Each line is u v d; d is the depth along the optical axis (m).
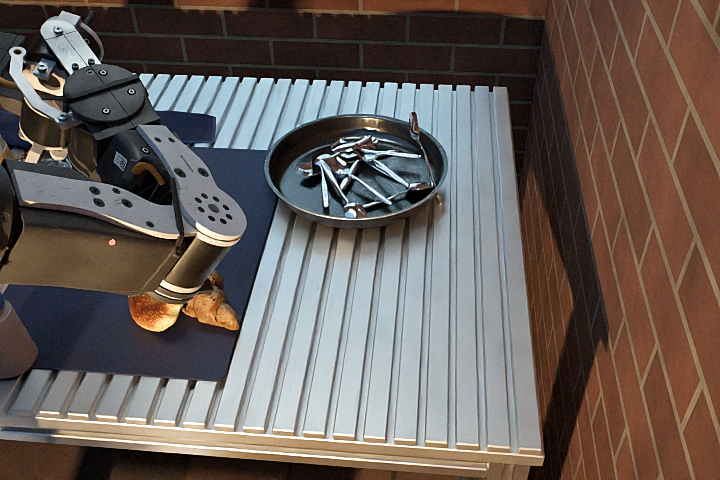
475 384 0.881
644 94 0.910
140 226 0.526
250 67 1.932
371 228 1.098
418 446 0.833
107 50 1.941
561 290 1.375
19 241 0.473
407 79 1.909
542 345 1.550
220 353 0.920
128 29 1.897
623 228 0.973
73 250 0.502
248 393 0.891
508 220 1.108
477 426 0.837
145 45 1.921
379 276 1.039
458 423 0.840
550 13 1.686
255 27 1.859
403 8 1.790
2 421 0.881
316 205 1.139
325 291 1.018
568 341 1.286
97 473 1.640
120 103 0.612
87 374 0.900
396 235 1.086
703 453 0.666
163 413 0.856
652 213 0.853
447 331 0.944
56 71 0.646
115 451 1.681
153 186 0.595
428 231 1.110
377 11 1.801
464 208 1.131
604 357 1.034
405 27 1.820
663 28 0.849
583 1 1.317
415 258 1.048
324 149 1.253
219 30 1.874
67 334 0.947
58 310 0.979
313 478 1.623
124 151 0.591
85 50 0.639
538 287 1.644
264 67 1.928
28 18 1.904
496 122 1.311
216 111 1.352
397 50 1.861
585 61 1.272
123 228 0.522
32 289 1.009
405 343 0.930
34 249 0.485
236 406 0.862
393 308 0.976
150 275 0.558
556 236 1.457
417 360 0.910
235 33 1.875
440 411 0.853
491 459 0.833
